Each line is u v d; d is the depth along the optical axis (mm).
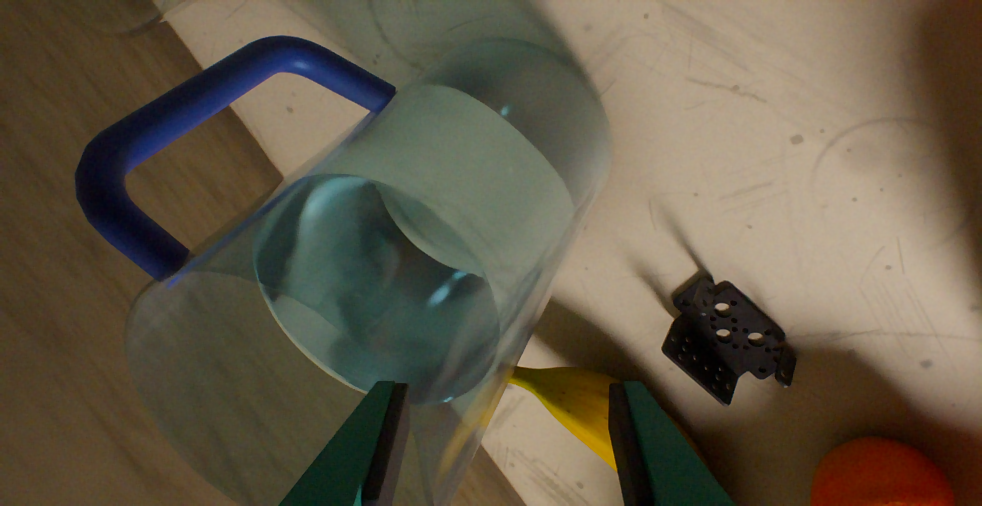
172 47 498
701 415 486
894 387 434
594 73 409
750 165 404
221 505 435
